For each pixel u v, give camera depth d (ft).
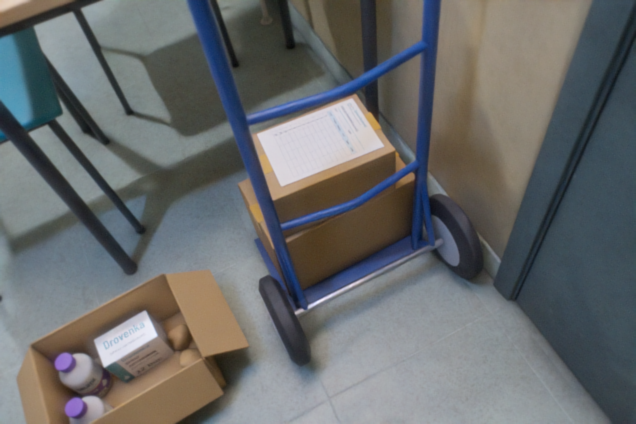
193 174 4.929
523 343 3.713
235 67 5.706
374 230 3.931
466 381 3.613
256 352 3.897
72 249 4.606
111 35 6.288
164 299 3.914
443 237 3.809
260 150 3.433
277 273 4.218
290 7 5.827
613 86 2.195
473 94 3.183
